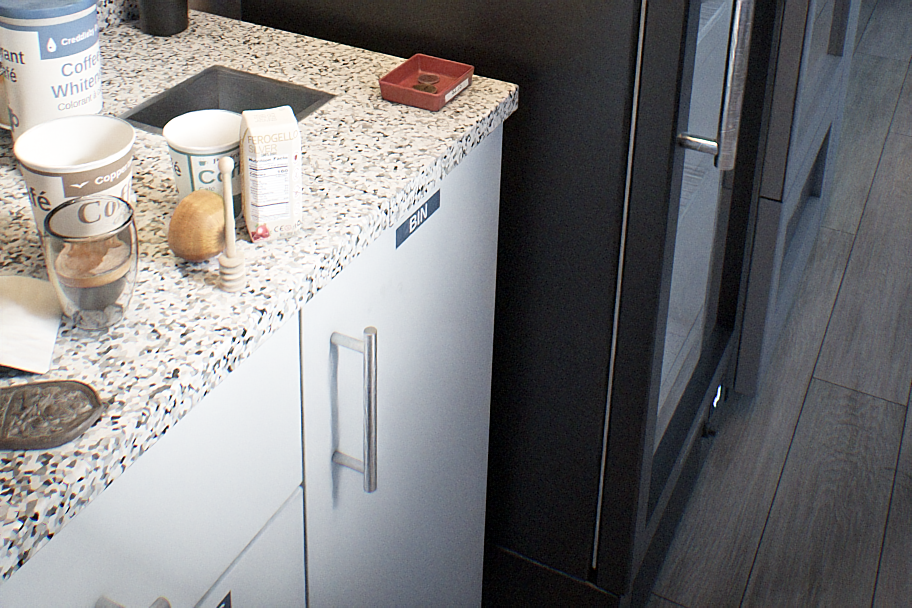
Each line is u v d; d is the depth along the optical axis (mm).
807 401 2110
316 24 1391
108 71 1231
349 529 1066
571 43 1237
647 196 1250
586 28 1223
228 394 831
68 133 885
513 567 1511
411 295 1101
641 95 1217
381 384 1074
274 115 904
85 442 698
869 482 1919
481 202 1227
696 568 1736
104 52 1281
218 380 794
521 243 1347
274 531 933
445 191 1132
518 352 1398
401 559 1199
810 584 1714
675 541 1784
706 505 1858
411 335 1118
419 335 1136
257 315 828
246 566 901
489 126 1177
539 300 1360
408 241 1072
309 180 1018
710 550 1769
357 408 1035
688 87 1230
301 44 1323
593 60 1231
